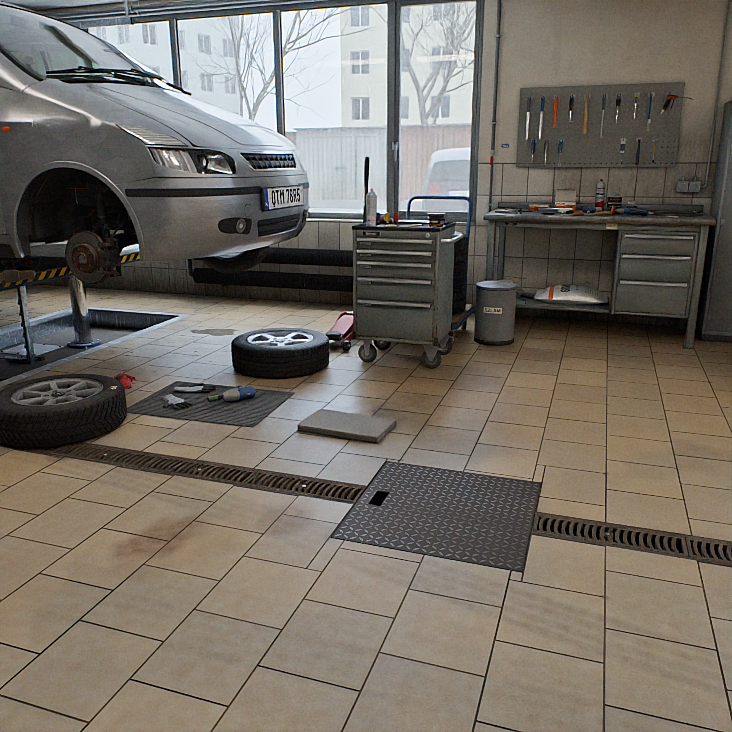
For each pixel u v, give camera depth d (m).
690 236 4.499
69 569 2.188
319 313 5.842
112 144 3.323
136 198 3.363
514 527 2.427
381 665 1.766
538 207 5.217
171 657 1.797
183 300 6.415
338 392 3.848
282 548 2.301
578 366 4.311
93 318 6.098
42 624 1.928
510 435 3.236
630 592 2.059
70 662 1.781
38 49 4.964
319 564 2.209
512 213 4.956
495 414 3.504
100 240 3.564
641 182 5.135
